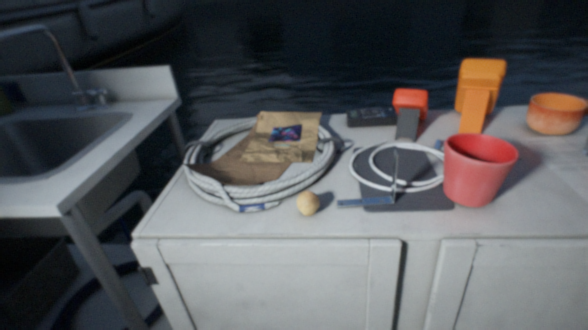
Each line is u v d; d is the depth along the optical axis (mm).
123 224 1232
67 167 616
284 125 854
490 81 695
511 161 479
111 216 983
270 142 803
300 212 568
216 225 558
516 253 482
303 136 804
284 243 517
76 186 557
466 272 512
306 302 599
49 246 1130
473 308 567
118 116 842
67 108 928
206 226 558
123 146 680
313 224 539
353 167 677
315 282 566
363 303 586
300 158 723
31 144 904
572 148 666
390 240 503
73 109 916
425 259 529
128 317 715
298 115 868
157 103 897
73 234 581
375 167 652
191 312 649
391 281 539
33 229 683
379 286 548
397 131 759
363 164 678
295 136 813
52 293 1051
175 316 651
